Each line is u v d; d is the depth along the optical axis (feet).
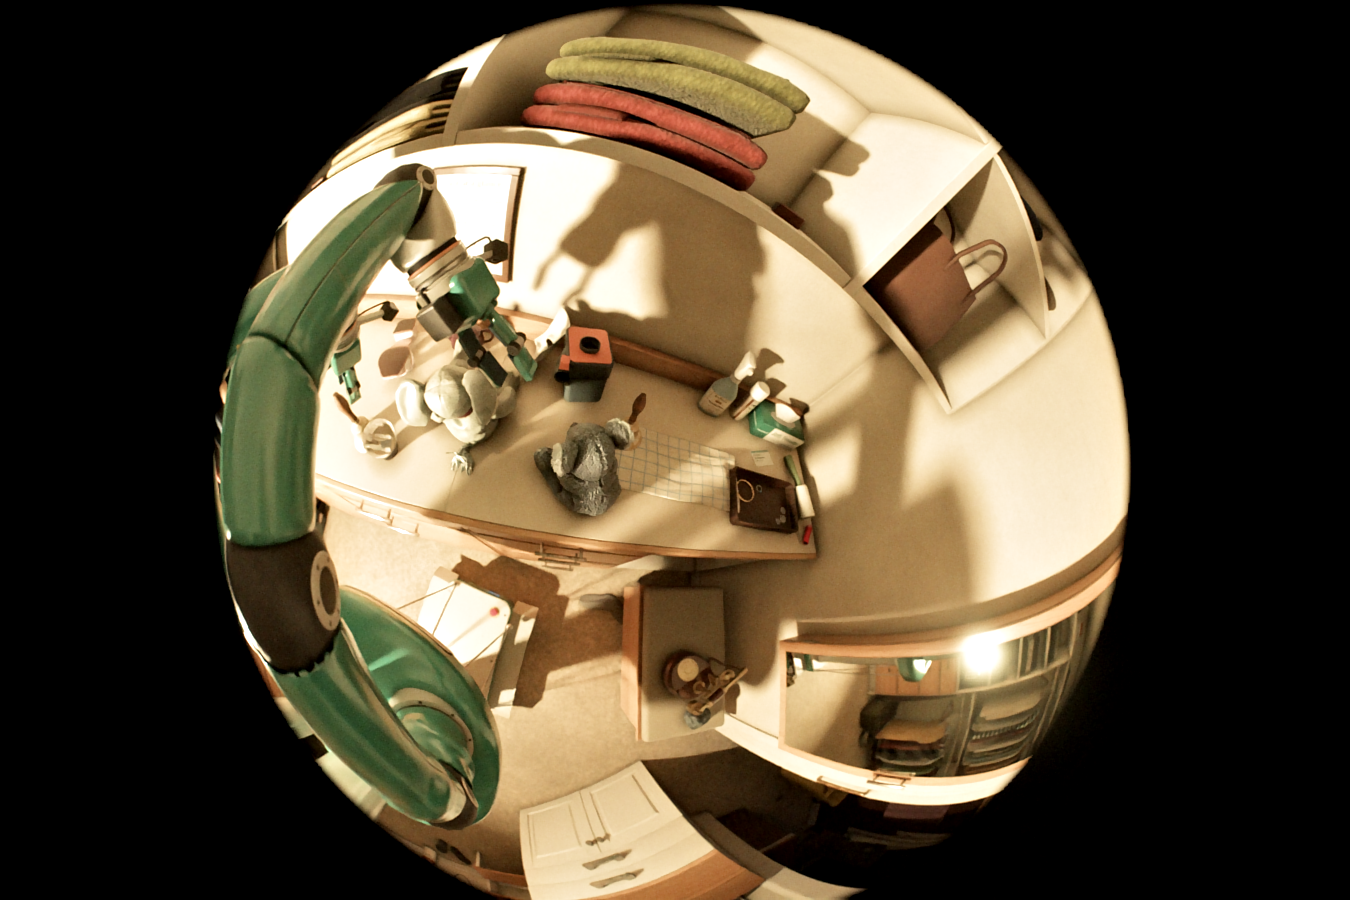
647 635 2.844
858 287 0.818
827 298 1.787
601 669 3.598
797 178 0.993
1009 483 0.950
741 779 3.288
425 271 0.424
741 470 2.417
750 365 2.034
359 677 0.172
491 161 0.768
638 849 1.077
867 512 2.142
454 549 3.378
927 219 0.445
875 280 1.043
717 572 4.231
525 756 2.375
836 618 2.143
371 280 0.243
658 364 2.459
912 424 1.821
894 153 0.399
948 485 1.451
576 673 3.414
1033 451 0.759
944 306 0.970
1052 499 0.566
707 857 0.846
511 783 1.969
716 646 3.097
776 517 2.466
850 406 2.503
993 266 0.690
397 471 1.246
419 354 1.577
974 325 1.125
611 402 2.216
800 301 1.857
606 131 0.405
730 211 1.281
